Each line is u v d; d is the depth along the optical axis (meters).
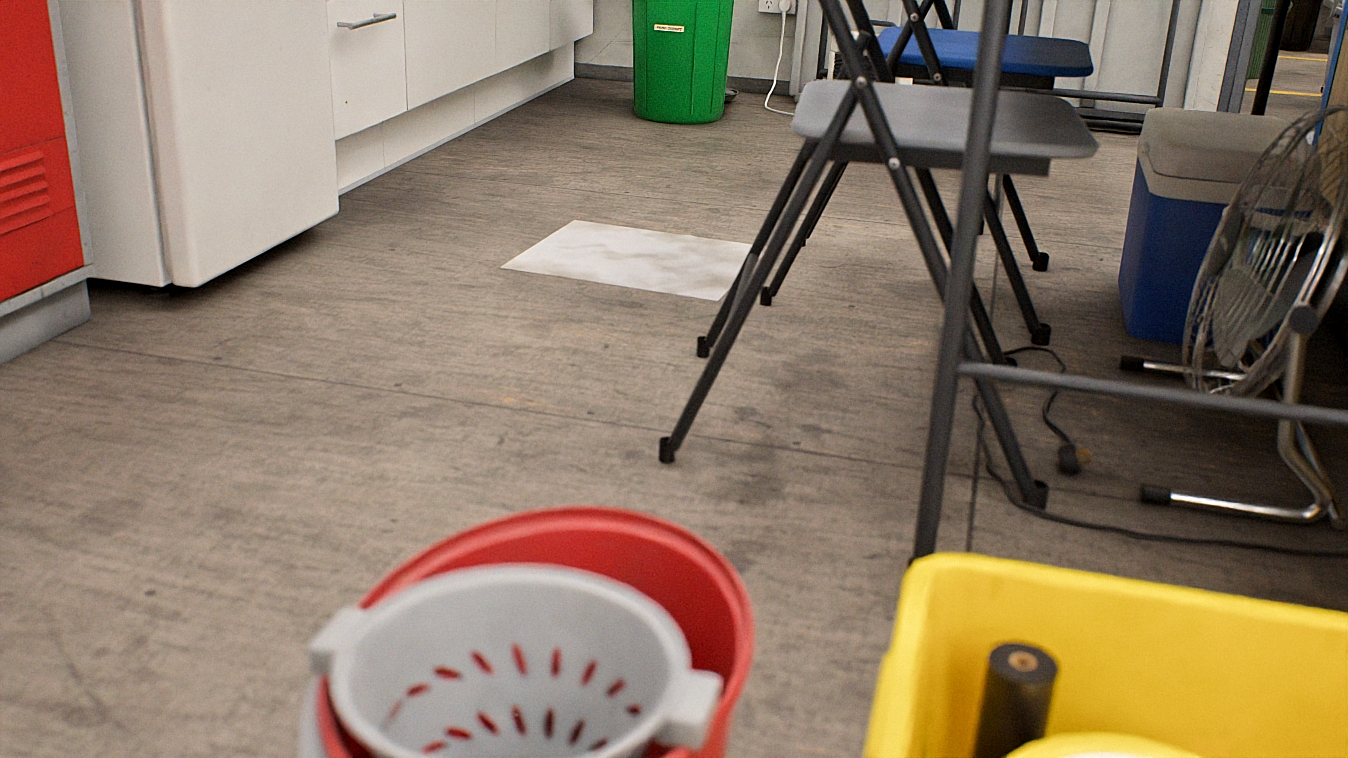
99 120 2.082
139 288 2.267
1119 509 1.662
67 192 1.994
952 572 0.970
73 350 1.998
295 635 1.330
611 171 3.184
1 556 1.445
